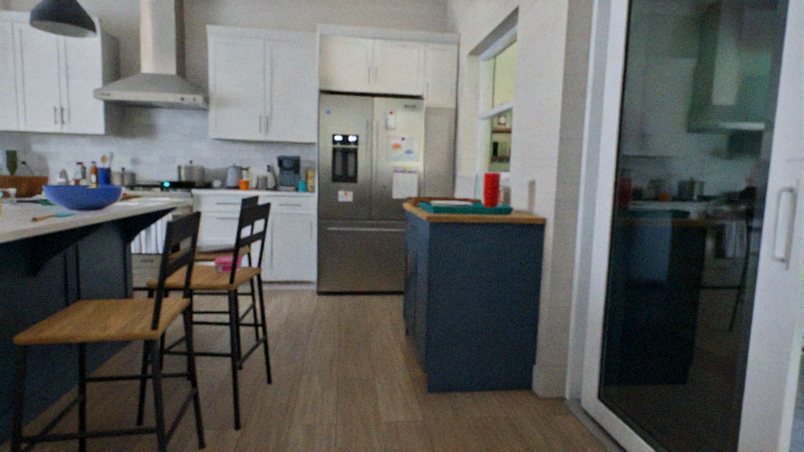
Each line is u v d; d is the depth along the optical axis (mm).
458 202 2579
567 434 1988
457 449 1855
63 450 1770
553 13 2252
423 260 2383
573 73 2147
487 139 3993
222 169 4531
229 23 4401
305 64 4221
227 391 2277
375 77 4018
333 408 2145
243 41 4123
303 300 3904
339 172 3988
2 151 4257
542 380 2301
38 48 3920
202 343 2885
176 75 4125
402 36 4026
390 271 4055
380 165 3941
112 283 2655
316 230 4073
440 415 2112
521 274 2320
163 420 1377
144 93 3908
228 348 2818
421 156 3979
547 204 2283
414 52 4079
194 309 3567
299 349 2837
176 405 2129
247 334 3065
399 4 4589
